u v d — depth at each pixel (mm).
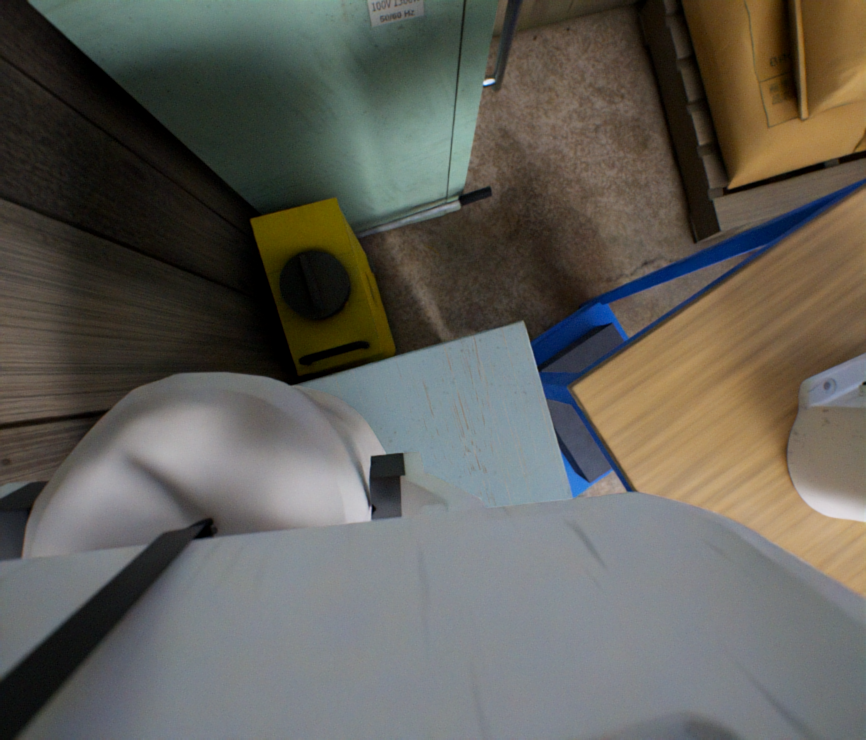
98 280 403
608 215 1230
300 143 662
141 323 447
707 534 57
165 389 78
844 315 399
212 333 593
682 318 386
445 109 682
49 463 303
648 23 1185
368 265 1020
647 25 1191
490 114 1192
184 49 446
